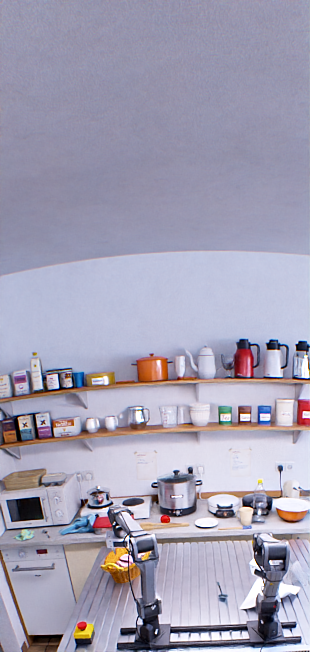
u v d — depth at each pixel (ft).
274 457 9.090
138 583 6.398
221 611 5.681
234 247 6.252
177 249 6.316
